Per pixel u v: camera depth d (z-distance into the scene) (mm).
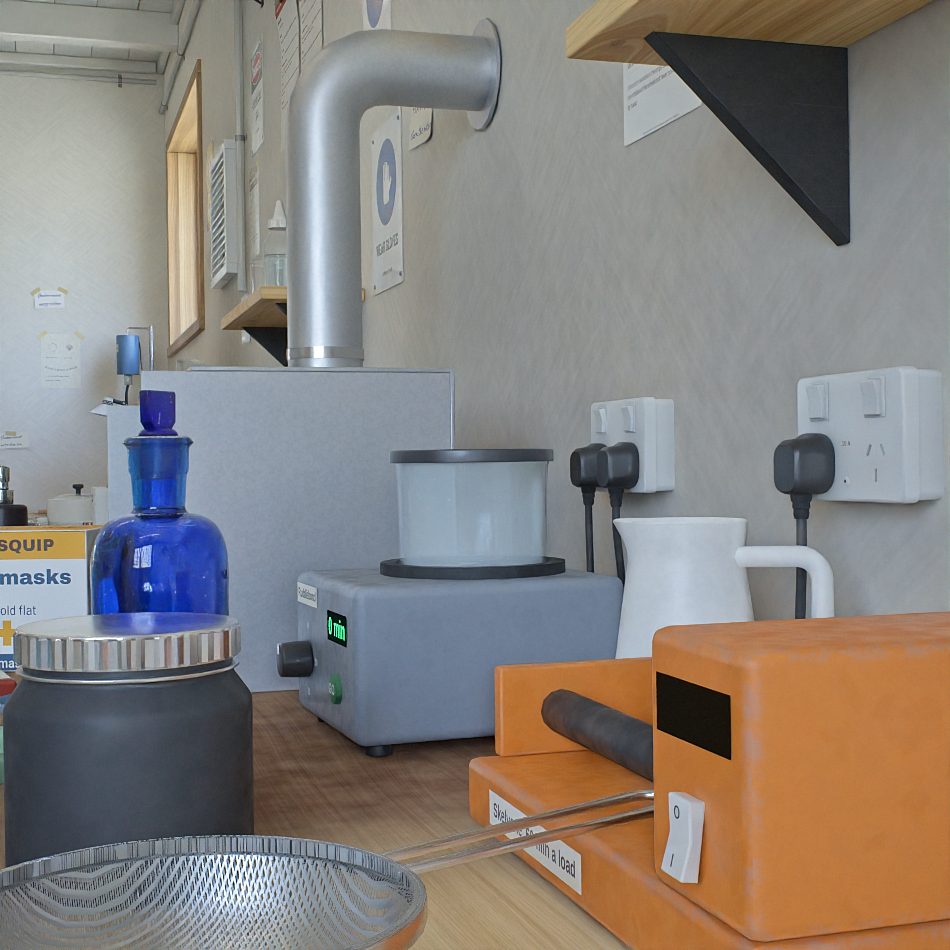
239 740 626
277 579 1174
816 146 861
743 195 1003
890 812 438
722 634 464
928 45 792
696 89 848
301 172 1483
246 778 633
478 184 1609
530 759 700
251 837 482
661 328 1139
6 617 1302
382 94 1517
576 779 655
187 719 600
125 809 589
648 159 1159
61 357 5524
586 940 552
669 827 478
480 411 1614
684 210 1095
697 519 899
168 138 5330
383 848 689
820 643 438
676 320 1112
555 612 934
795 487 842
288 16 2771
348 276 1491
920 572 807
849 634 459
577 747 717
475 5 1610
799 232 930
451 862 460
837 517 890
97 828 588
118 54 5502
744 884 428
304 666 991
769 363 971
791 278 941
